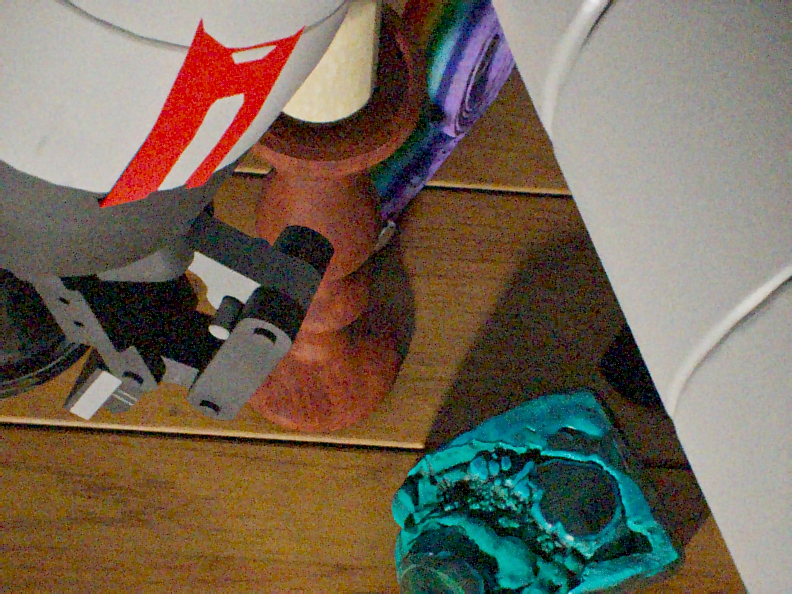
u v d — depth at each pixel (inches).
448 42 33.18
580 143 5.98
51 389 33.52
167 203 13.31
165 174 12.68
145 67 11.30
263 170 35.53
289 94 12.45
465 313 34.58
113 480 32.92
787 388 5.26
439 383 34.00
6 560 32.25
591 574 31.08
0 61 11.58
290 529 32.75
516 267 35.01
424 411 33.76
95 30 11.03
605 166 5.85
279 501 32.94
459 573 30.92
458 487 32.01
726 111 5.31
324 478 33.15
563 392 32.40
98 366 17.67
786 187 5.18
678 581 32.78
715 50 5.32
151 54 11.17
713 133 5.36
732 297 5.38
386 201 34.92
